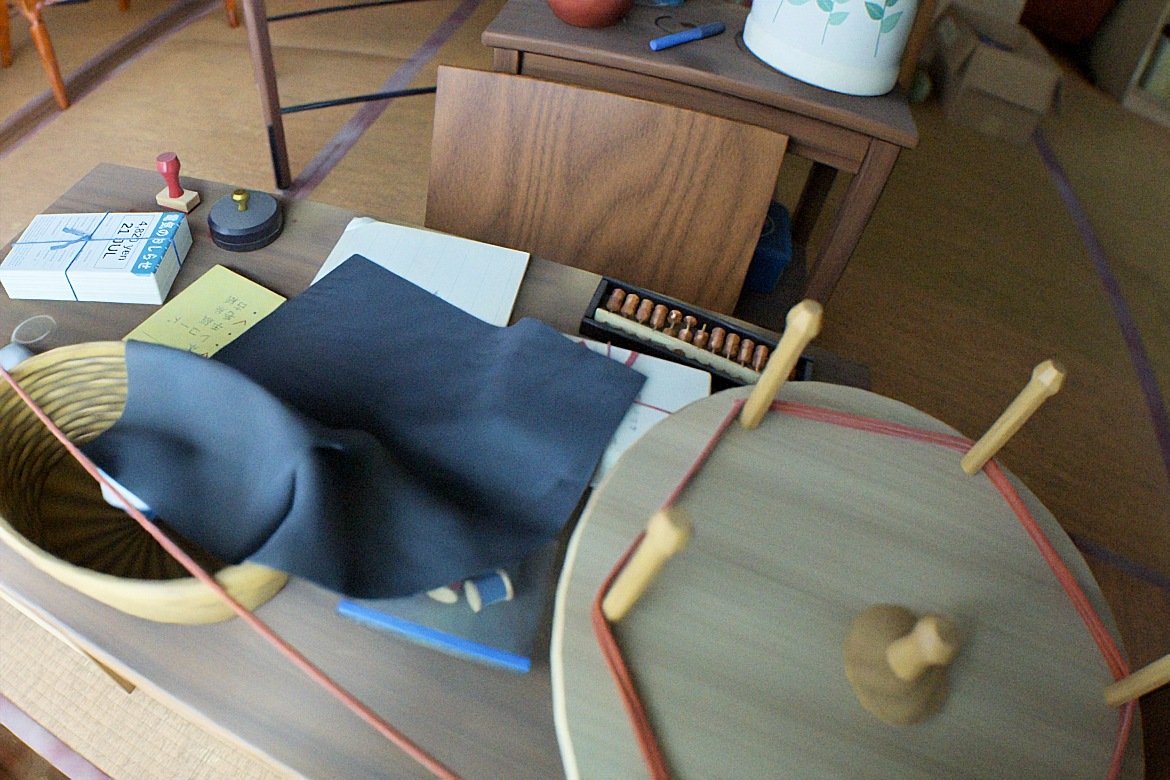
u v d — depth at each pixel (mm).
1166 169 862
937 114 1155
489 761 348
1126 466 556
